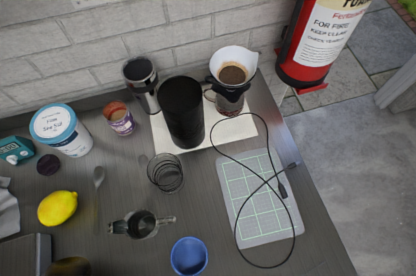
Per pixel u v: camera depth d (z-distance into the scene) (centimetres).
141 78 69.9
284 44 61.5
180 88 61.4
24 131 75.4
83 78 68.1
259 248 60.4
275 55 82.5
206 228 62.6
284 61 66.8
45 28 53.1
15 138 65.7
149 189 67.1
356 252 140.8
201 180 67.7
